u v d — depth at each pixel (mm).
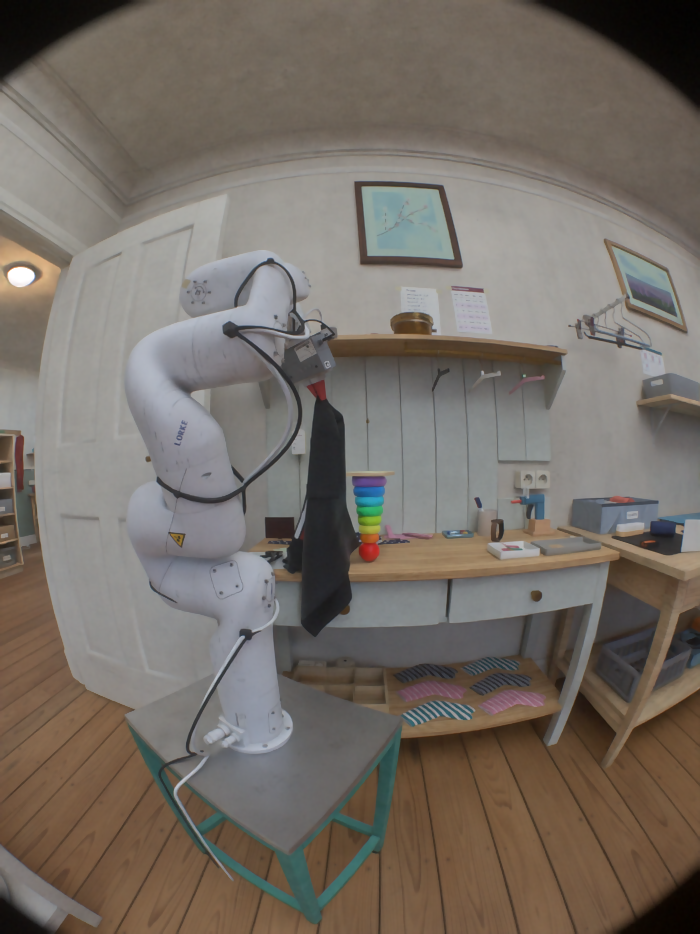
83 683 1122
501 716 827
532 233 1062
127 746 826
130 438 953
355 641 1246
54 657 1263
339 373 1167
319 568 713
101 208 1008
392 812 655
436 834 541
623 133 428
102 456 971
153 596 987
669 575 523
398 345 1036
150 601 991
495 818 547
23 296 1784
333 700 539
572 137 661
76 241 929
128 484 964
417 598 786
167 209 1179
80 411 980
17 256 1250
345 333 1170
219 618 397
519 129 764
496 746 870
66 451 993
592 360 1090
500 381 1122
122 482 967
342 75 609
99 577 1015
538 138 778
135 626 1009
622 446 1104
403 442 1167
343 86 682
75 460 989
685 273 942
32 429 3735
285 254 1162
